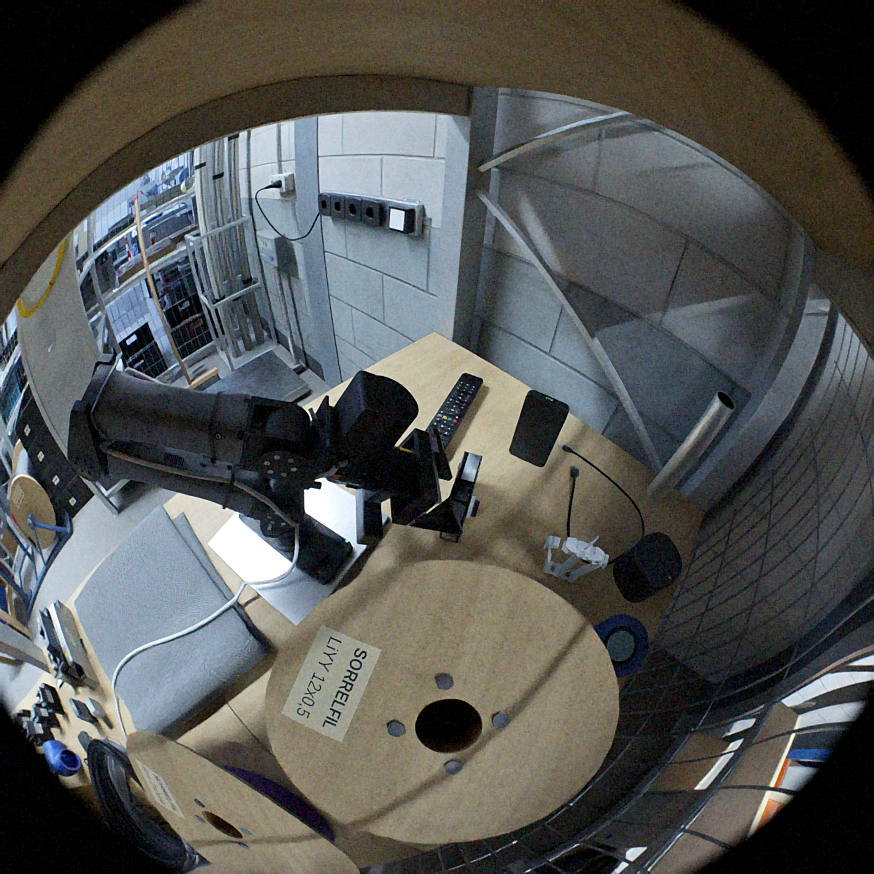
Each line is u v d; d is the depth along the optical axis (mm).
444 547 512
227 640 363
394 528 528
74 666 155
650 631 416
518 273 722
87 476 242
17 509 512
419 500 388
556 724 218
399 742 209
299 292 1530
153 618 367
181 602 398
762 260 301
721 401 413
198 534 487
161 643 344
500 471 604
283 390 1720
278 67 125
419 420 670
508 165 558
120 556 419
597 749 193
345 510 528
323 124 761
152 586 402
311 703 225
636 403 687
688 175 317
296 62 128
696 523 539
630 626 337
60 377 694
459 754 203
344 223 1019
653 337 577
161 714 239
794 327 266
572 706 229
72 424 189
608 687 237
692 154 273
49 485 900
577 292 648
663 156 327
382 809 155
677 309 506
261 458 304
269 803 130
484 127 466
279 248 1287
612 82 135
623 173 414
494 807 158
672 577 402
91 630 290
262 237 1292
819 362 272
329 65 175
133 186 4543
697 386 552
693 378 551
